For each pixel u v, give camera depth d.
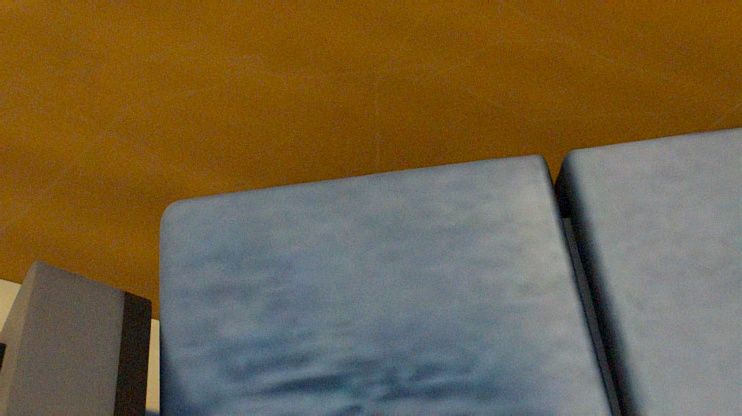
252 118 0.117
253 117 0.117
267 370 0.082
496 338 0.082
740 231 0.086
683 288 0.084
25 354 0.078
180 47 0.116
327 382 0.081
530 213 0.089
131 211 0.119
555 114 0.118
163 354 0.084
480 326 0.083
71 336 0.081
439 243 0.088
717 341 0.081
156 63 0.116
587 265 0.087
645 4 0.116
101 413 0.076
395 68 0.117
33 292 0.083
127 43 0.115
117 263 0.120
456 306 0.084
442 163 0.118
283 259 0.088
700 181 0.089
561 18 0.116
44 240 0.119
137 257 0.120
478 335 0.083
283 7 0.115
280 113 0.117
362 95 0.117
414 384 0.081
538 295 0.084
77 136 0.117
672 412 0.078
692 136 0.092
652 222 0.087
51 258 0.119
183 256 0.089
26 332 0.079
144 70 0.116
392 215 0.090
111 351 0.081
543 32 0.116
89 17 0.115
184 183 0.118
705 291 0.084
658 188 0.089
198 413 0.081
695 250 0.086
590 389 0.080
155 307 0.121
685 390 0.079
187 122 0.117
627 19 0.116
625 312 0.083
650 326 0.082
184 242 0.090
